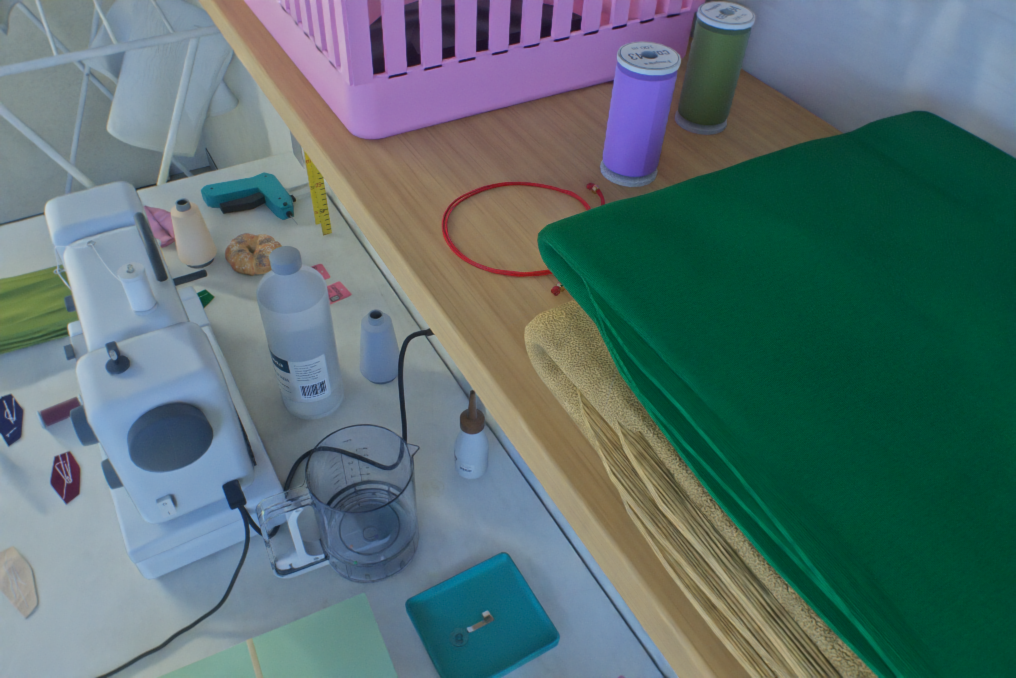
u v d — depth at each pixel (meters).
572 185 0.342
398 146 0.358
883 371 0.210
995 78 0.317
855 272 0.234
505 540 0.909
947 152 0.288
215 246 1.231
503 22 0.349
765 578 0.188
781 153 0.280
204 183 1.382
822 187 0.265
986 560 0.170
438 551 0.896
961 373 0.213
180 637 0.810
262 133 1.724
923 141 0.293
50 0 2.126
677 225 0.250
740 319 0.218
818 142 0.286
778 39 0.408
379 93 0.341
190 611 0.831
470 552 0.897
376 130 0.353
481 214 0.324
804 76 0.401
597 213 0.250
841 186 0.266
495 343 0.272
